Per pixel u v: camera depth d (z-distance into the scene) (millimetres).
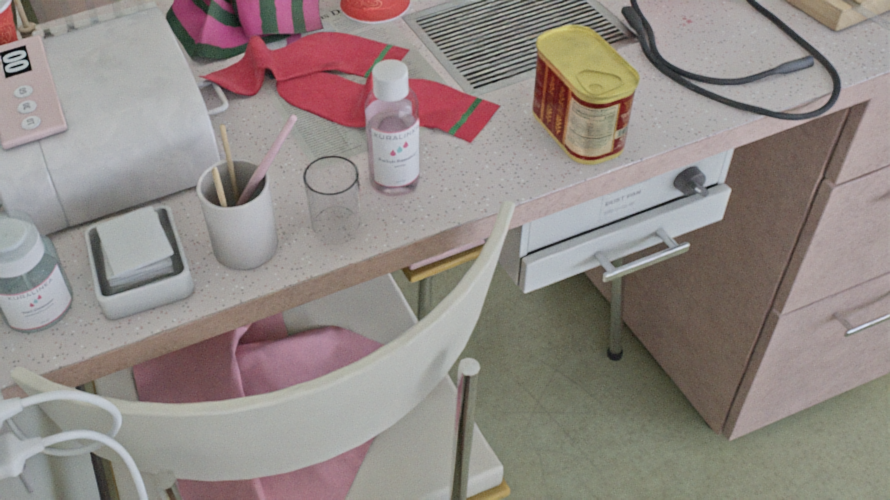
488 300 1637
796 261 1091
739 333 1240
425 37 1001
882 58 891
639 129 859
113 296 747
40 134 806
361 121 895
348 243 799
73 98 840
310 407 662
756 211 1128
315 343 1056
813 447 1374
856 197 1027
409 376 710
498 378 1521
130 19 930
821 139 990
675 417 1435
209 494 940
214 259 803
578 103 795
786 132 1037
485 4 1036
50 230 836
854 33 923
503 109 901
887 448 1360
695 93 886
